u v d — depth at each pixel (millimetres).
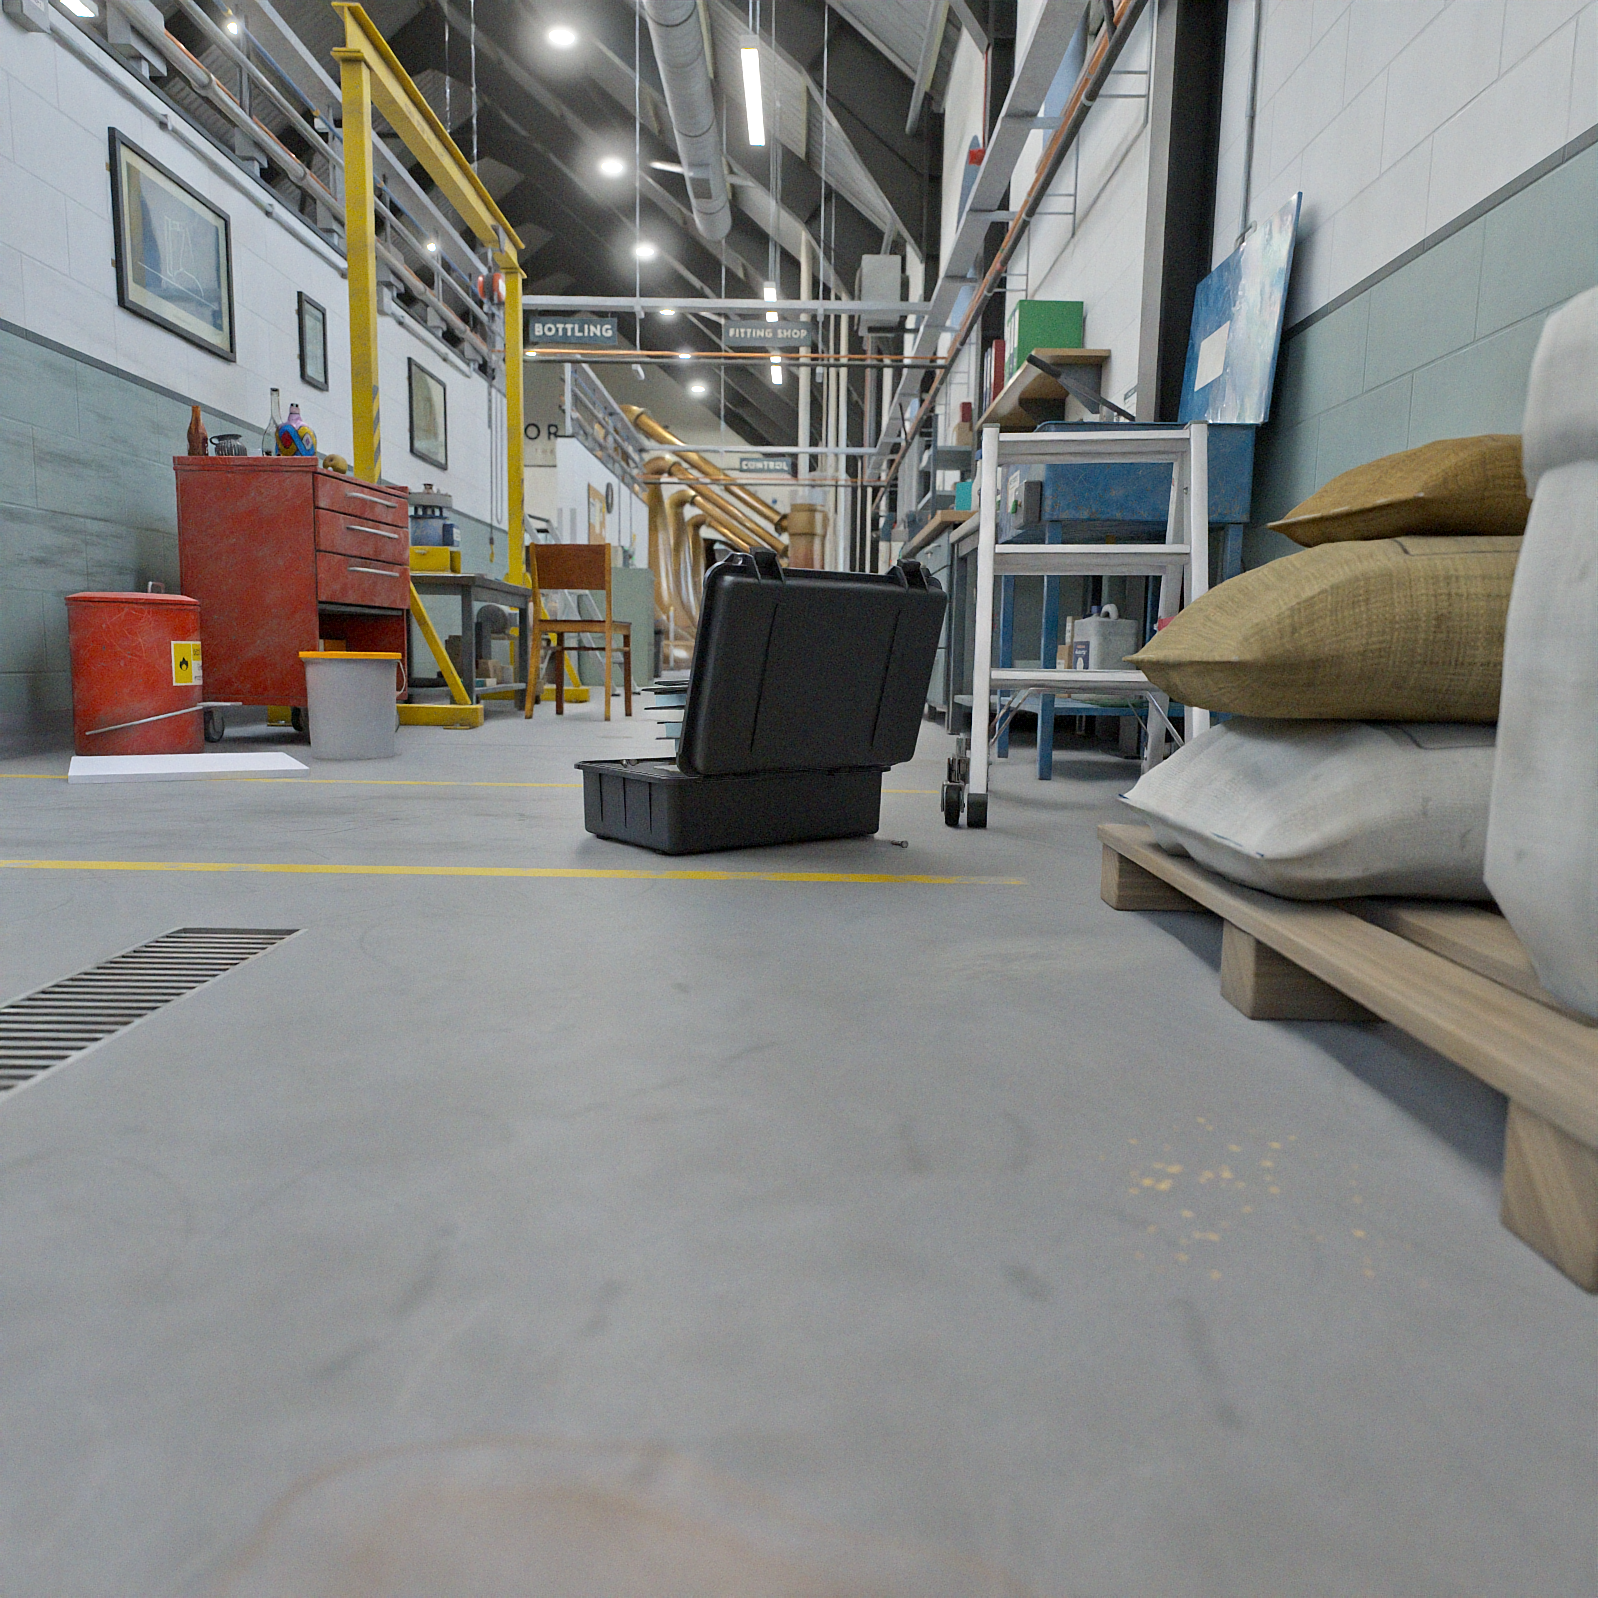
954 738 4774
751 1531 454
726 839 1964
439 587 5521
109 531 3821
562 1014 1086
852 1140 816
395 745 3994
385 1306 604
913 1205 722
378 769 3211
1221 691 1169
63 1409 522
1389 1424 526
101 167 3765
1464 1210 731
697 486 25525
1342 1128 854
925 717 6342
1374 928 1034
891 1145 809
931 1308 609
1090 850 2057
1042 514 3146
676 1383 544
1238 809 1182
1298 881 1080
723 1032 1042
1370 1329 599
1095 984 1215
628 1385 542
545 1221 694
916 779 3181
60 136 3562
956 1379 550
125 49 4040
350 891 1615
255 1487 475
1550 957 806
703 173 12144
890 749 2052
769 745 1891
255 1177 747
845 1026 1064
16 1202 712
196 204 4316
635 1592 425
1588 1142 627
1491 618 1061
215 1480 479
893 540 6740
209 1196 721
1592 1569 447
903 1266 650
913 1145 809
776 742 1897
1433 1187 762
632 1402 530
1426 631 1064
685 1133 823
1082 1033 1056
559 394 39011
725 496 39235
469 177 6084
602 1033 1034
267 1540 448
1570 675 754
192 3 4331
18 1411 521
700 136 11463
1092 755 4053
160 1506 465
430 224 7239
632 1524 457
